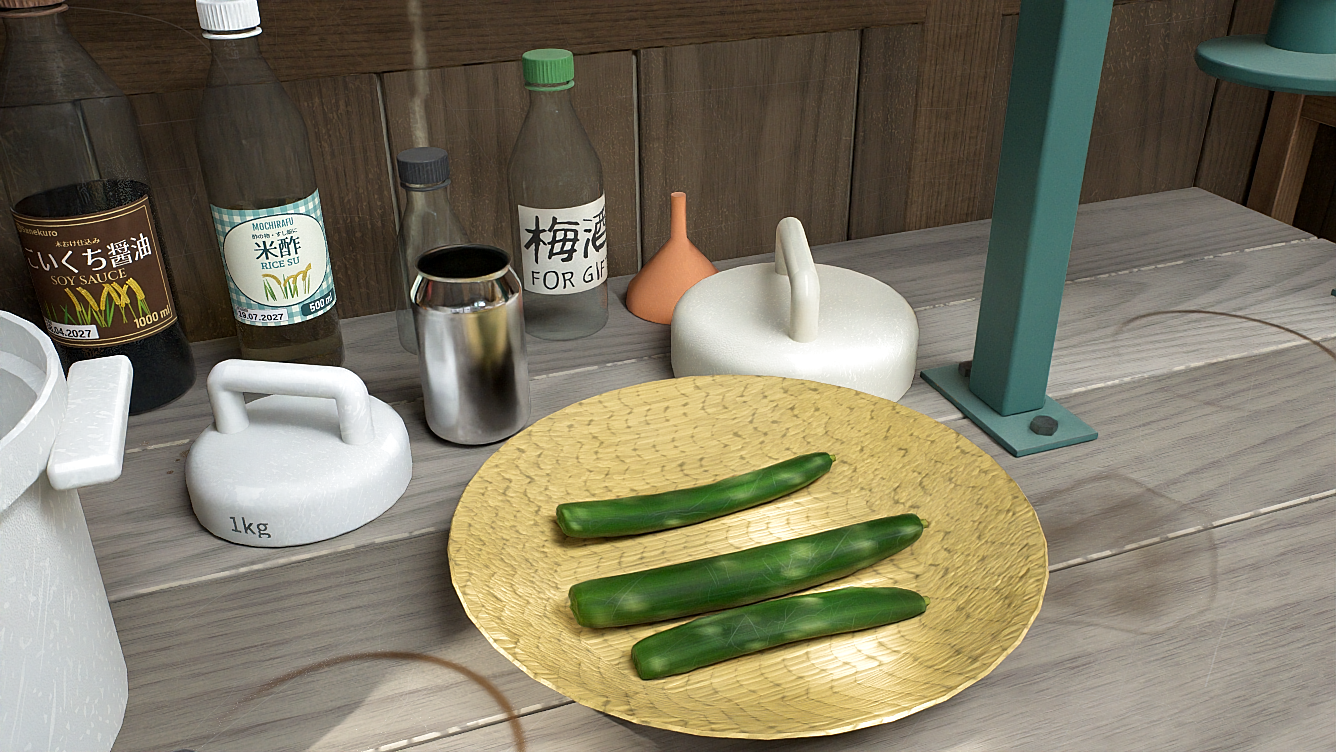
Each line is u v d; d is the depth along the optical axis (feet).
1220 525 2.017
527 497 1.958
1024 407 2.309
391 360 2.603
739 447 2.162
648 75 2.828
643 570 1.755
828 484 2.093
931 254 3.132
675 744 1.564
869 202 3.234
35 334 1.509
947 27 3.058
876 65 3.042
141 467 2.208
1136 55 3.328
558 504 1.988
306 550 1.966
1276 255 3.092
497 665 1.710
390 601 1.845
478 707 1.633
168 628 1.793
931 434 2.051
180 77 2.451
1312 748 1.545
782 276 2.591
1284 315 2.756
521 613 1.690
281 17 2.467
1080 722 1.592
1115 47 3.289
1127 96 3.385
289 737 1.587
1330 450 2.217
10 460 1.270
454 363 2.141
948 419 2.347
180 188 2.557
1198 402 2.389
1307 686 1.649
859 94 3.070
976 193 3.344
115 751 1.567
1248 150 3.655
